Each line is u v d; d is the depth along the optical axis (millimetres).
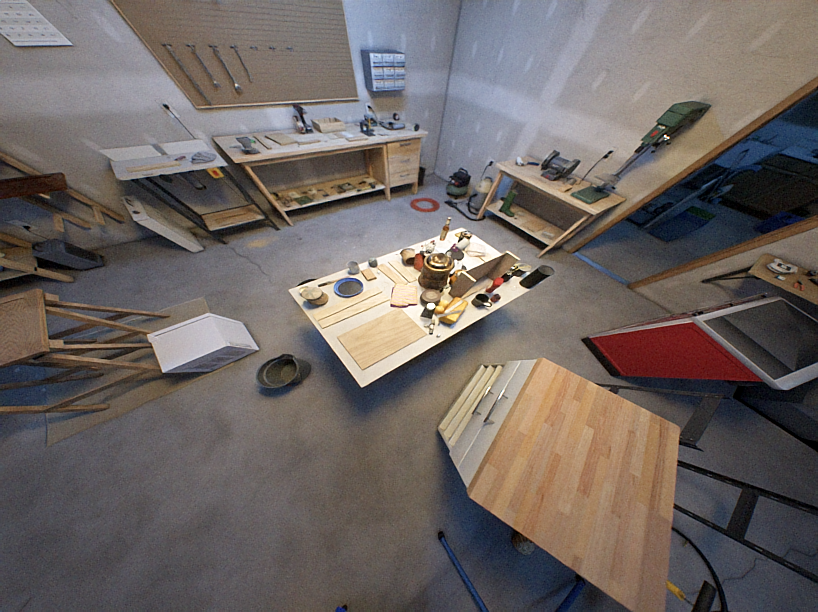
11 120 1280
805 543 1272
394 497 1232
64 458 1206
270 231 2397
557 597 1073
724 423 1628
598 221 2170
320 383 1544
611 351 1701
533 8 1571
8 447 1212
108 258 2003
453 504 1236
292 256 2213
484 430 838
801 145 3128
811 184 3029
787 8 1002
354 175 2779
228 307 1823
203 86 1523
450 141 2850
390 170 2486
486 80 2088
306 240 2364
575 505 622
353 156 2551
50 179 1447
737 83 1201
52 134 1392
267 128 1920
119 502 1129
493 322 1966
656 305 2260
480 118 2367
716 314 1196
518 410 755
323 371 1593
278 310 1847
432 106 2515
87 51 1219
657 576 555
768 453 1535
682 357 1285
